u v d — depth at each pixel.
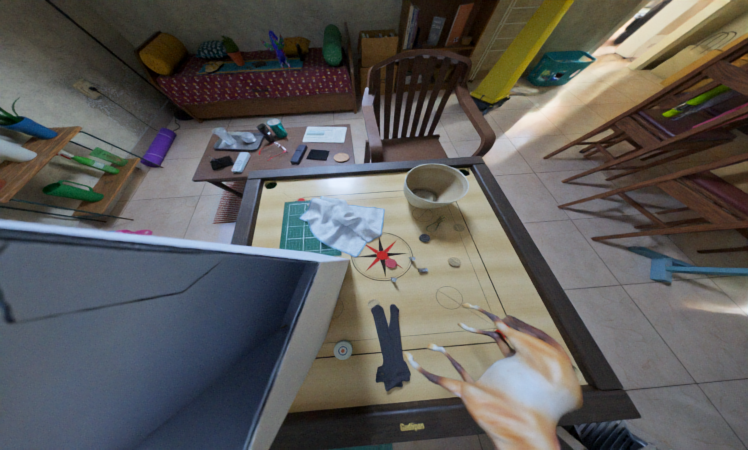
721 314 0.867
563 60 1.856
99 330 0.091
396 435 0.252
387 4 1.346
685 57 1.764
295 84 1.374
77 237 0.063
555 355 0.155
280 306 0.308
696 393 0.735
